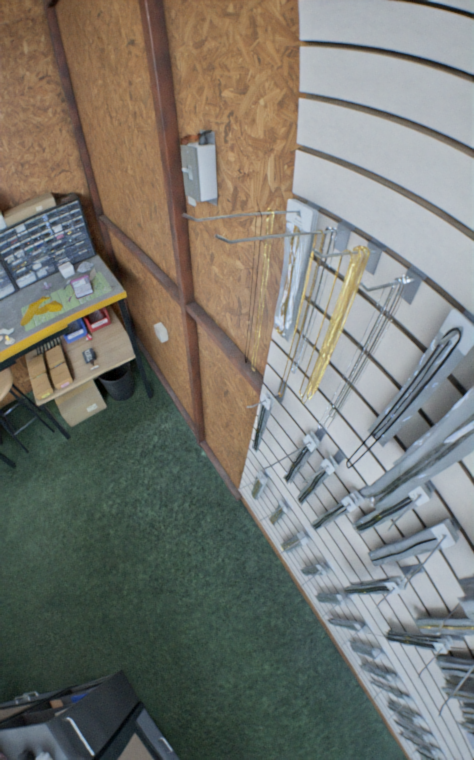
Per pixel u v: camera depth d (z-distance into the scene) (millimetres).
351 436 533
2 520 1837
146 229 1091
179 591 1572
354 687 1148
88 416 2183
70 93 898
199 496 1836
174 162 613
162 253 1076
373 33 96
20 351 1378
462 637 349
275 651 1342
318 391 573
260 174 442
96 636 1451
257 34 213
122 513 1823
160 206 872
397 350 351
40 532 1792
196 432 1878
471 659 320
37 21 479
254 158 427
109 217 1484
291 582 1532
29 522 1828
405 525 466
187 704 1222
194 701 1234
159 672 1337
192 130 507
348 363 458
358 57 136
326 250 378
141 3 235
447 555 373
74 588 1606
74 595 1576
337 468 625
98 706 901
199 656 1373
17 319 1405
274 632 1403
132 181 951
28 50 611
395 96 146
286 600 1488
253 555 1634
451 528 335
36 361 1823
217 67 322
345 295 346
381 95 157
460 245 198
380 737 915
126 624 1490
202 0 195
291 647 1342
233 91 344
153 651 1402
